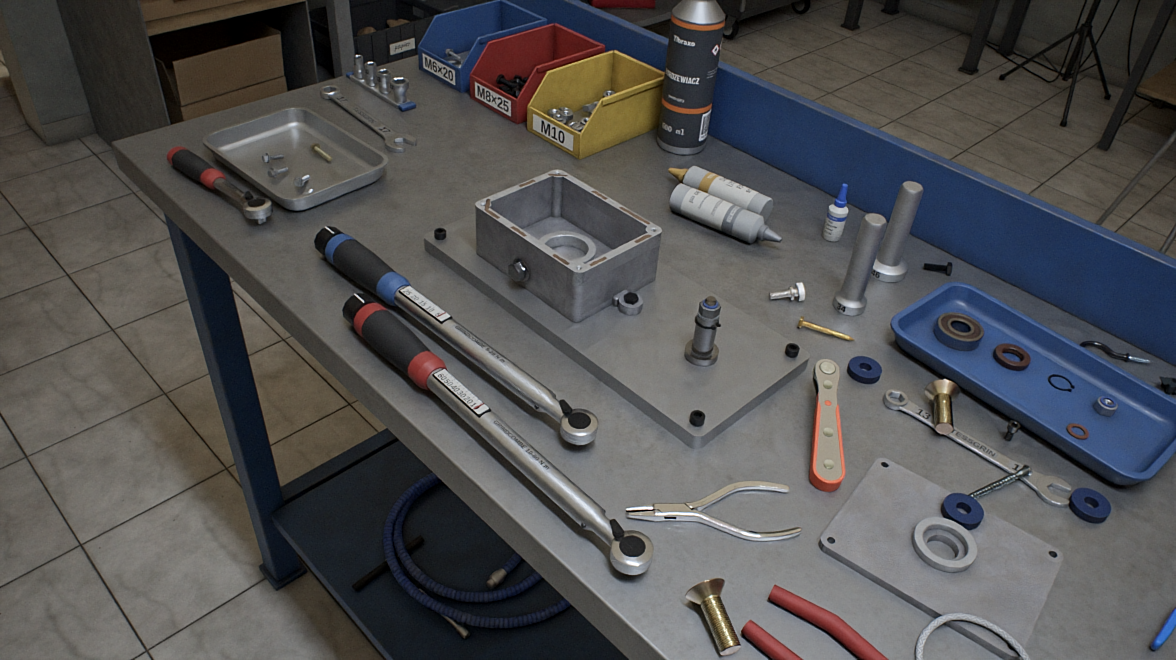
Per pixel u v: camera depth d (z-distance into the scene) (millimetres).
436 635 1384
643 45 1252
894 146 1032
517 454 718
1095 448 796
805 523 714
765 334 874
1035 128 3440
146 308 2257
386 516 1555
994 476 767
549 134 1177
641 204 1079
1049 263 954
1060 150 3305
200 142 1128
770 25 4116
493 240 912
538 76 1203
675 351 845
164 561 1684
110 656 1528
